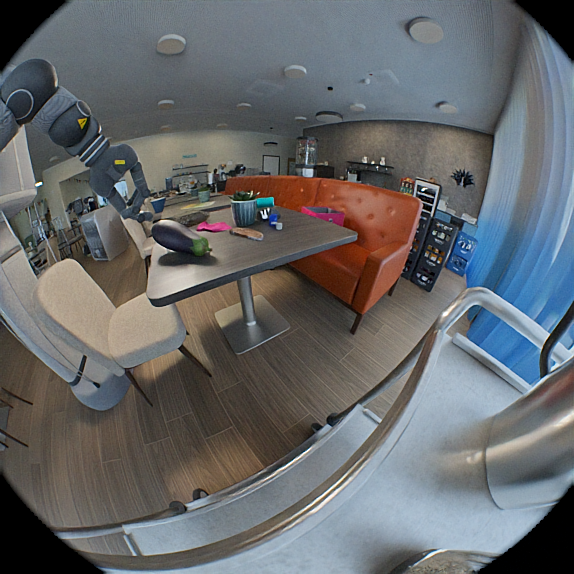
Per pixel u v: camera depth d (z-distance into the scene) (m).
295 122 4.744
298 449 0.414
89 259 1.952
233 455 0.456
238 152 6.182
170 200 2.230
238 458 0.447
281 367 0.931
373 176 4.201
